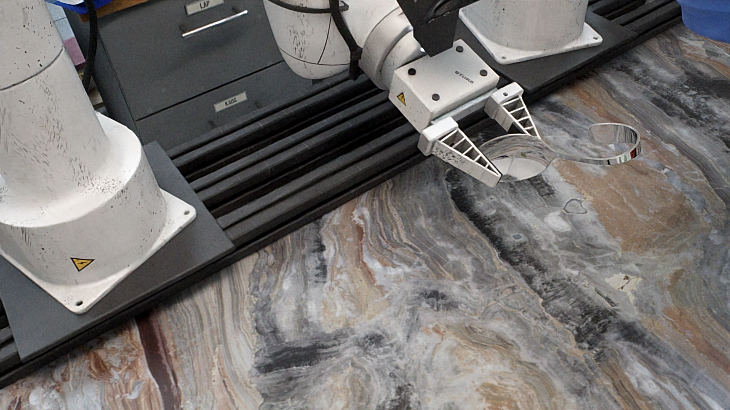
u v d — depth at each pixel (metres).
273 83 1.324
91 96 1.838
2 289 0.479
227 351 0.469
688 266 0.499
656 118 0.637
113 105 1.435
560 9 0.629
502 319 0.475
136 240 0.474
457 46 0.483
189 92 1.216
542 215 0.549
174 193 0.546
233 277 0.521
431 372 0.446
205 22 1.149
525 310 0.479
